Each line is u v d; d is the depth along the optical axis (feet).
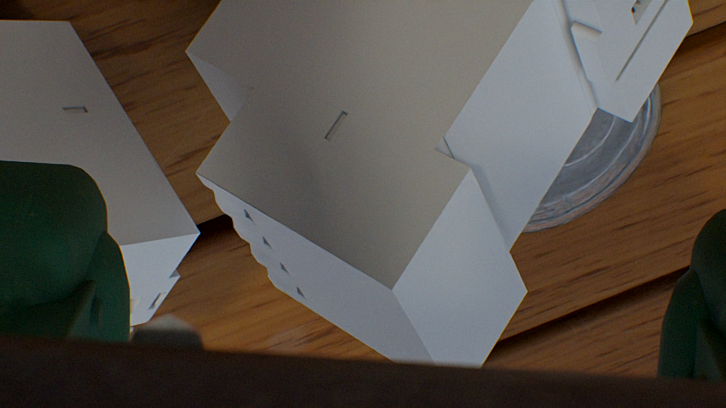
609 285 1.346
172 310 1.172
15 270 0.415
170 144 1.050
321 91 0.839
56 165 0.442
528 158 0.866
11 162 0.441
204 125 1.048
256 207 0.815
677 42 0.908
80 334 0.414
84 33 0.959
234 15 0.894
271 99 0.850
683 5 0.898
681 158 1.253
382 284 0.760
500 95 0.820
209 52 0.886
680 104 1.204
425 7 0.841
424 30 0.832
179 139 1.049
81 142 0.840
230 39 0.885
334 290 0.838
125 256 0.818
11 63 0.845
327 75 0.843
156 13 0.967
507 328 1.339
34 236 0.415
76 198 0.432
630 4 0.851
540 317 1.345
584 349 1.404
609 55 0.852
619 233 1.297
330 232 0.788
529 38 0.824
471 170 0.776
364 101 0.823
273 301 1.205
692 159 1.259
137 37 0.975
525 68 0.831
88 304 0.424
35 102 0.836
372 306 0.808
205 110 1.039
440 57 0.819
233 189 0.827
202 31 0.897
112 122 0.872
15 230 0.415
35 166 0.439
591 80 0.872
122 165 0.851
